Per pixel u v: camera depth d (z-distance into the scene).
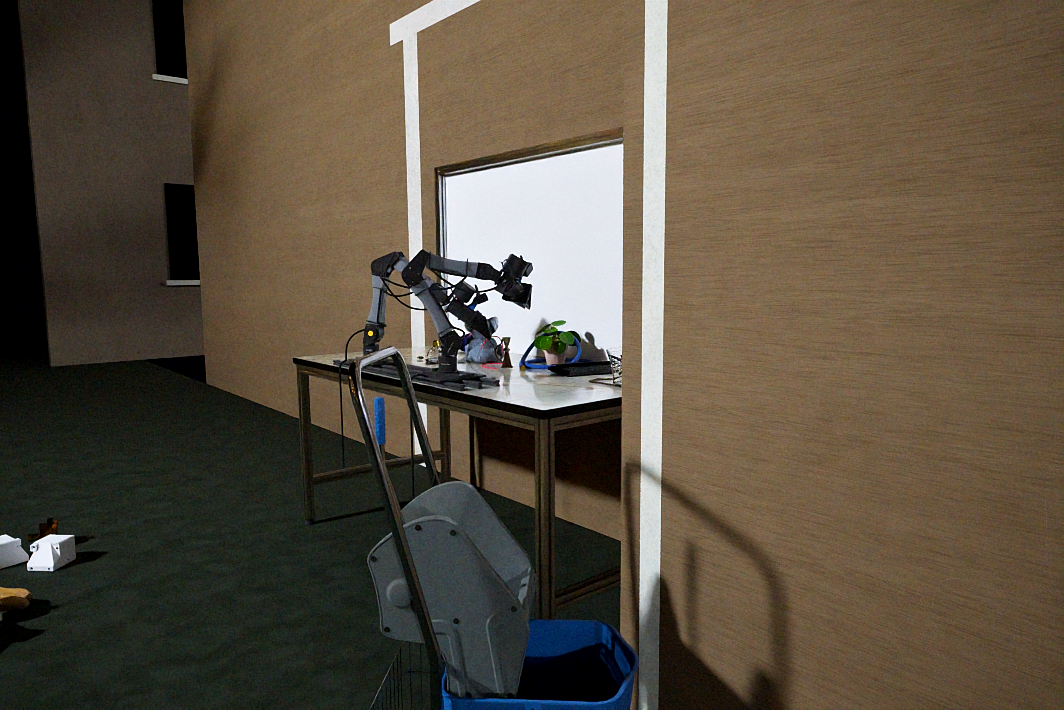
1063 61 0.974
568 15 3.087
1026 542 1.054
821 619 1.317
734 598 1.462
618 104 2.910
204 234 7.367
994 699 1.104
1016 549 1.065
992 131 1.045
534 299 3.220
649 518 1.623
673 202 1.498
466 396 2.238
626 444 1.659
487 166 3.383
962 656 1.135
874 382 1.206
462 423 3.979
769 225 1.332
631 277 1.605
